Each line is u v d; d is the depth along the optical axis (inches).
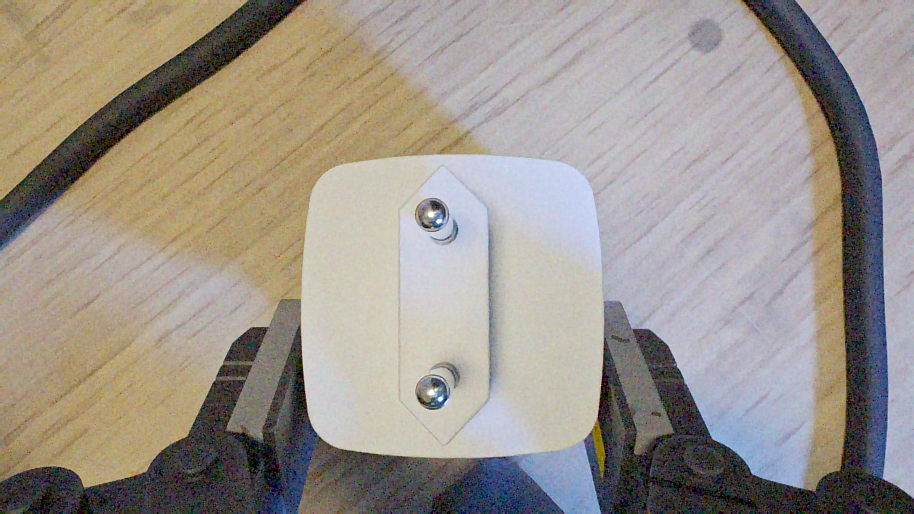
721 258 6.02
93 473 6.16
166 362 6.20
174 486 3.29
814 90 6.08
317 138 6.28
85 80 6.43
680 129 6.12
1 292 6.33
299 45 6.35
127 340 6.24
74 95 6.43
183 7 6.44
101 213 6.33
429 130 6.23
